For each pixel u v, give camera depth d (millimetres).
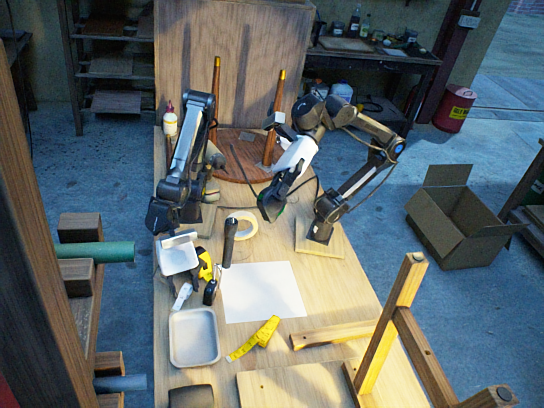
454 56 3760
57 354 285
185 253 1102
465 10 3461
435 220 2583
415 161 3608
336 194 1319
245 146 1765
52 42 3188
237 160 924
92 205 2582
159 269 1095
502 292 2502
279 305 1164
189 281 1185
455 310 2338
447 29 3780
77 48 3177
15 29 2961
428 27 3744
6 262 220
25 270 227
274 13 1626
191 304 1125
